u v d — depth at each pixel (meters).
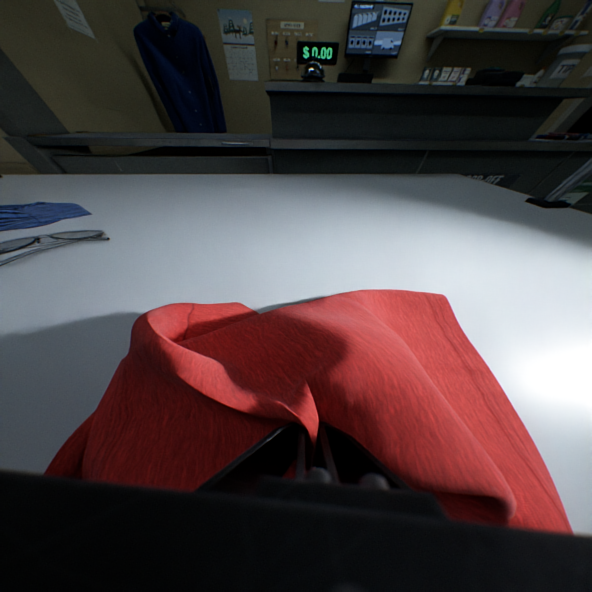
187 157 0.808
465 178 0.682
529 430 0.127
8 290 0.222
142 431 0.095
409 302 0.200
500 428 0.123
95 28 1.091
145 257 0.278
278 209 0.430
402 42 1.729
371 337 0.101
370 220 0.388
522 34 1.631
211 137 0.780
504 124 0.763
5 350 0.166
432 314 0.192
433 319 0.189
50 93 0.863
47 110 0.794
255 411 0.072
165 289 0.226
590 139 0.908
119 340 0.174
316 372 0.080
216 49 1.717
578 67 1.735
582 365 0.161
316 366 0.087
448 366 0.157
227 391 0.080
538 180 0.966
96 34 1.095
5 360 0.159
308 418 0.066
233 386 0.085
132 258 0.275
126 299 0.213
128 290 0.225
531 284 0.241
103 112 1.117
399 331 0.180
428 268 0.264
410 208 0.444
